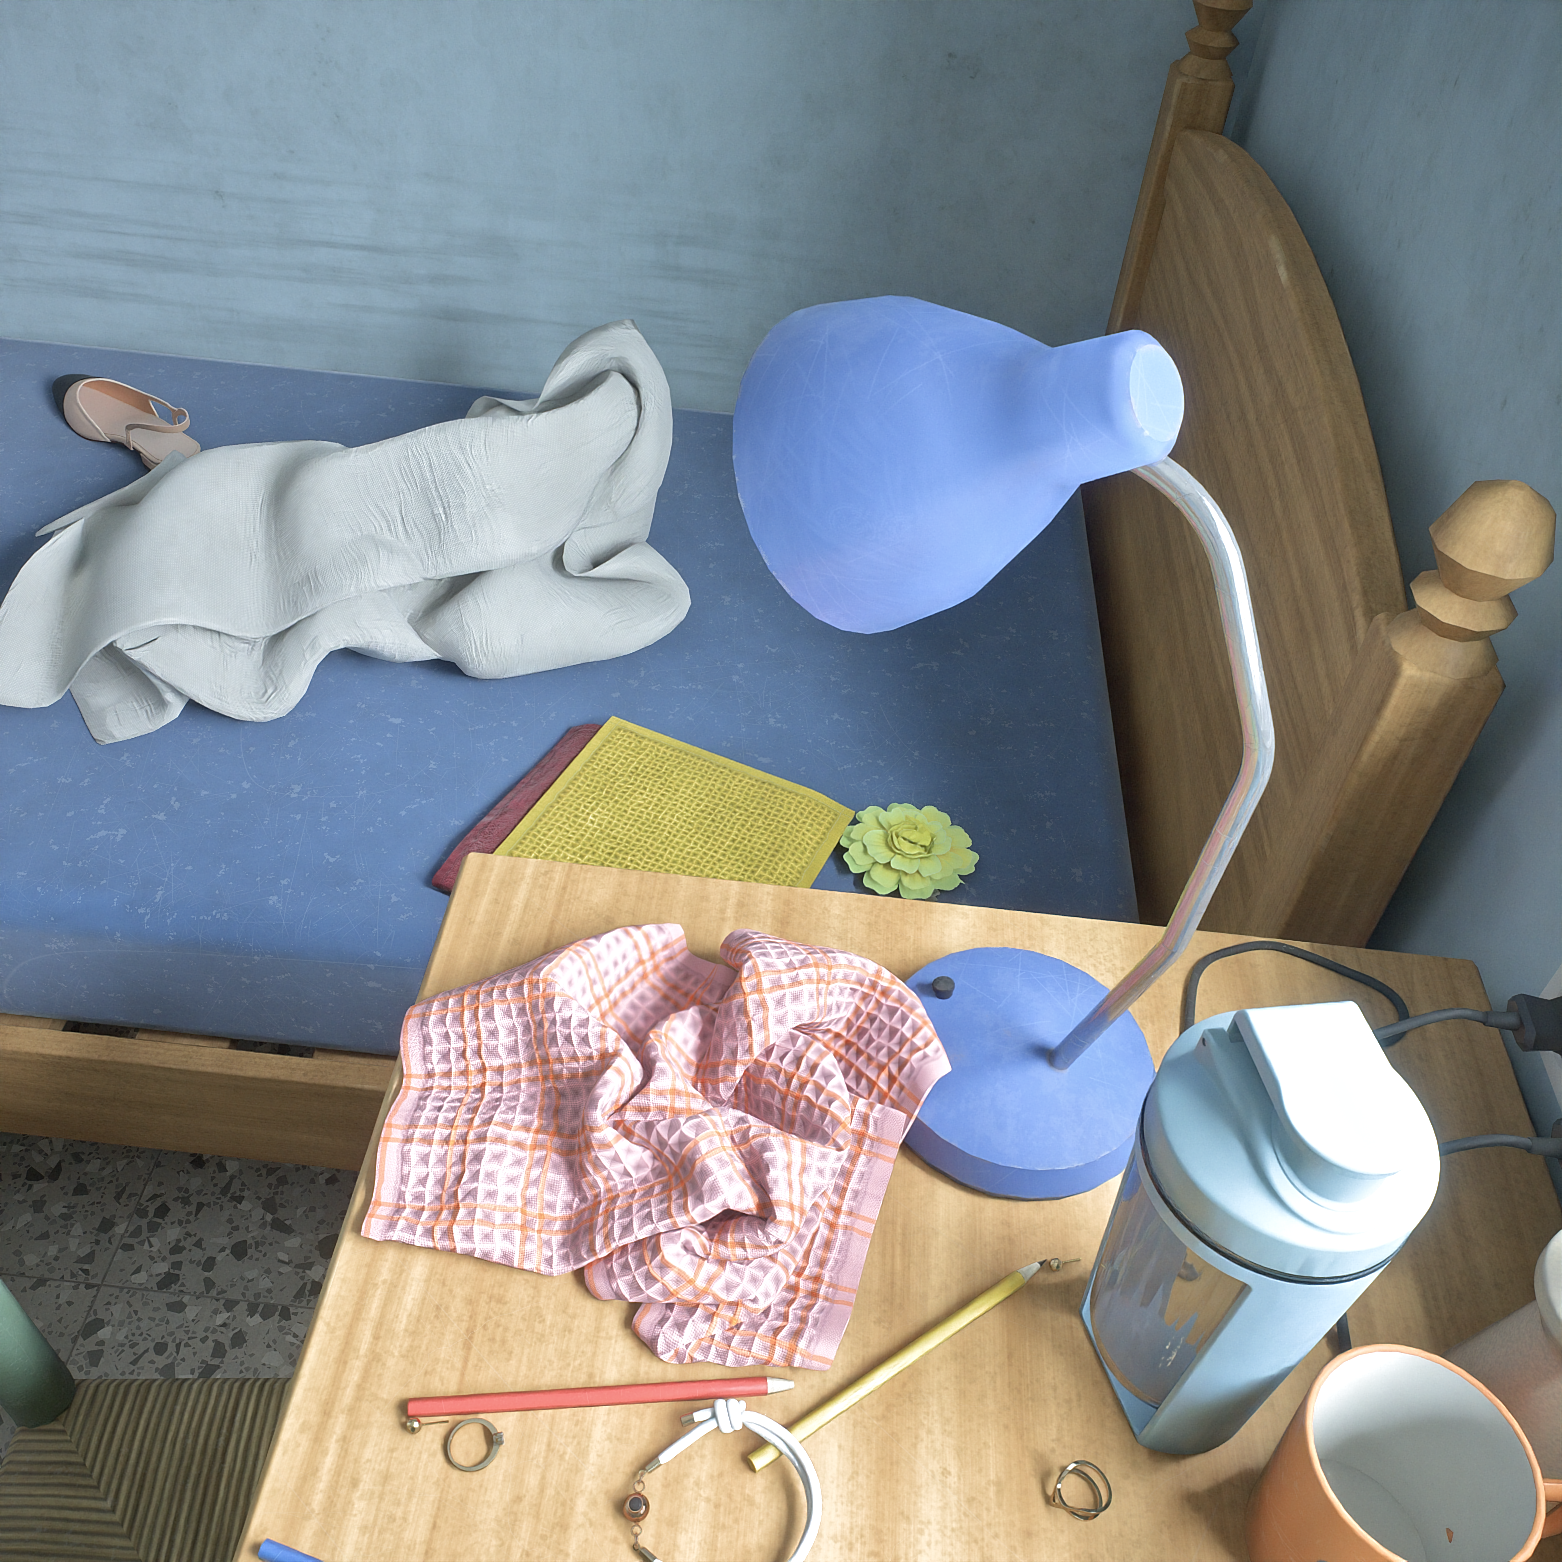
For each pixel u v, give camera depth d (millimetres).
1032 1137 670
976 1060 692
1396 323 1063
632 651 1337
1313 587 955
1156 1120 496
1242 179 1251
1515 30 919
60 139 1698
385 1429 579
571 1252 627
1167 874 1260
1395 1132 455
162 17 1597
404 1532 551
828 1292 627
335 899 1142
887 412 511
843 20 1544
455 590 1351
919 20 1538
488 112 1638
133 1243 1409
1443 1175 699
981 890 1197
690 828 1188
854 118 1610
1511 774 823
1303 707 967
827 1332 606
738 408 543
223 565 1276
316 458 1269
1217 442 1248
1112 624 1595
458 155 1673
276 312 1825
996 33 1540
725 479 1625
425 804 1224
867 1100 683
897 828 1202
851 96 1595
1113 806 1287
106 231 1771
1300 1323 500
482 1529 554
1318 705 922
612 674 1365
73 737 1253
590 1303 623
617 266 1748
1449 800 896
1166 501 1408
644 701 1340
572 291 1775
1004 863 1222
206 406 1660
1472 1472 538
